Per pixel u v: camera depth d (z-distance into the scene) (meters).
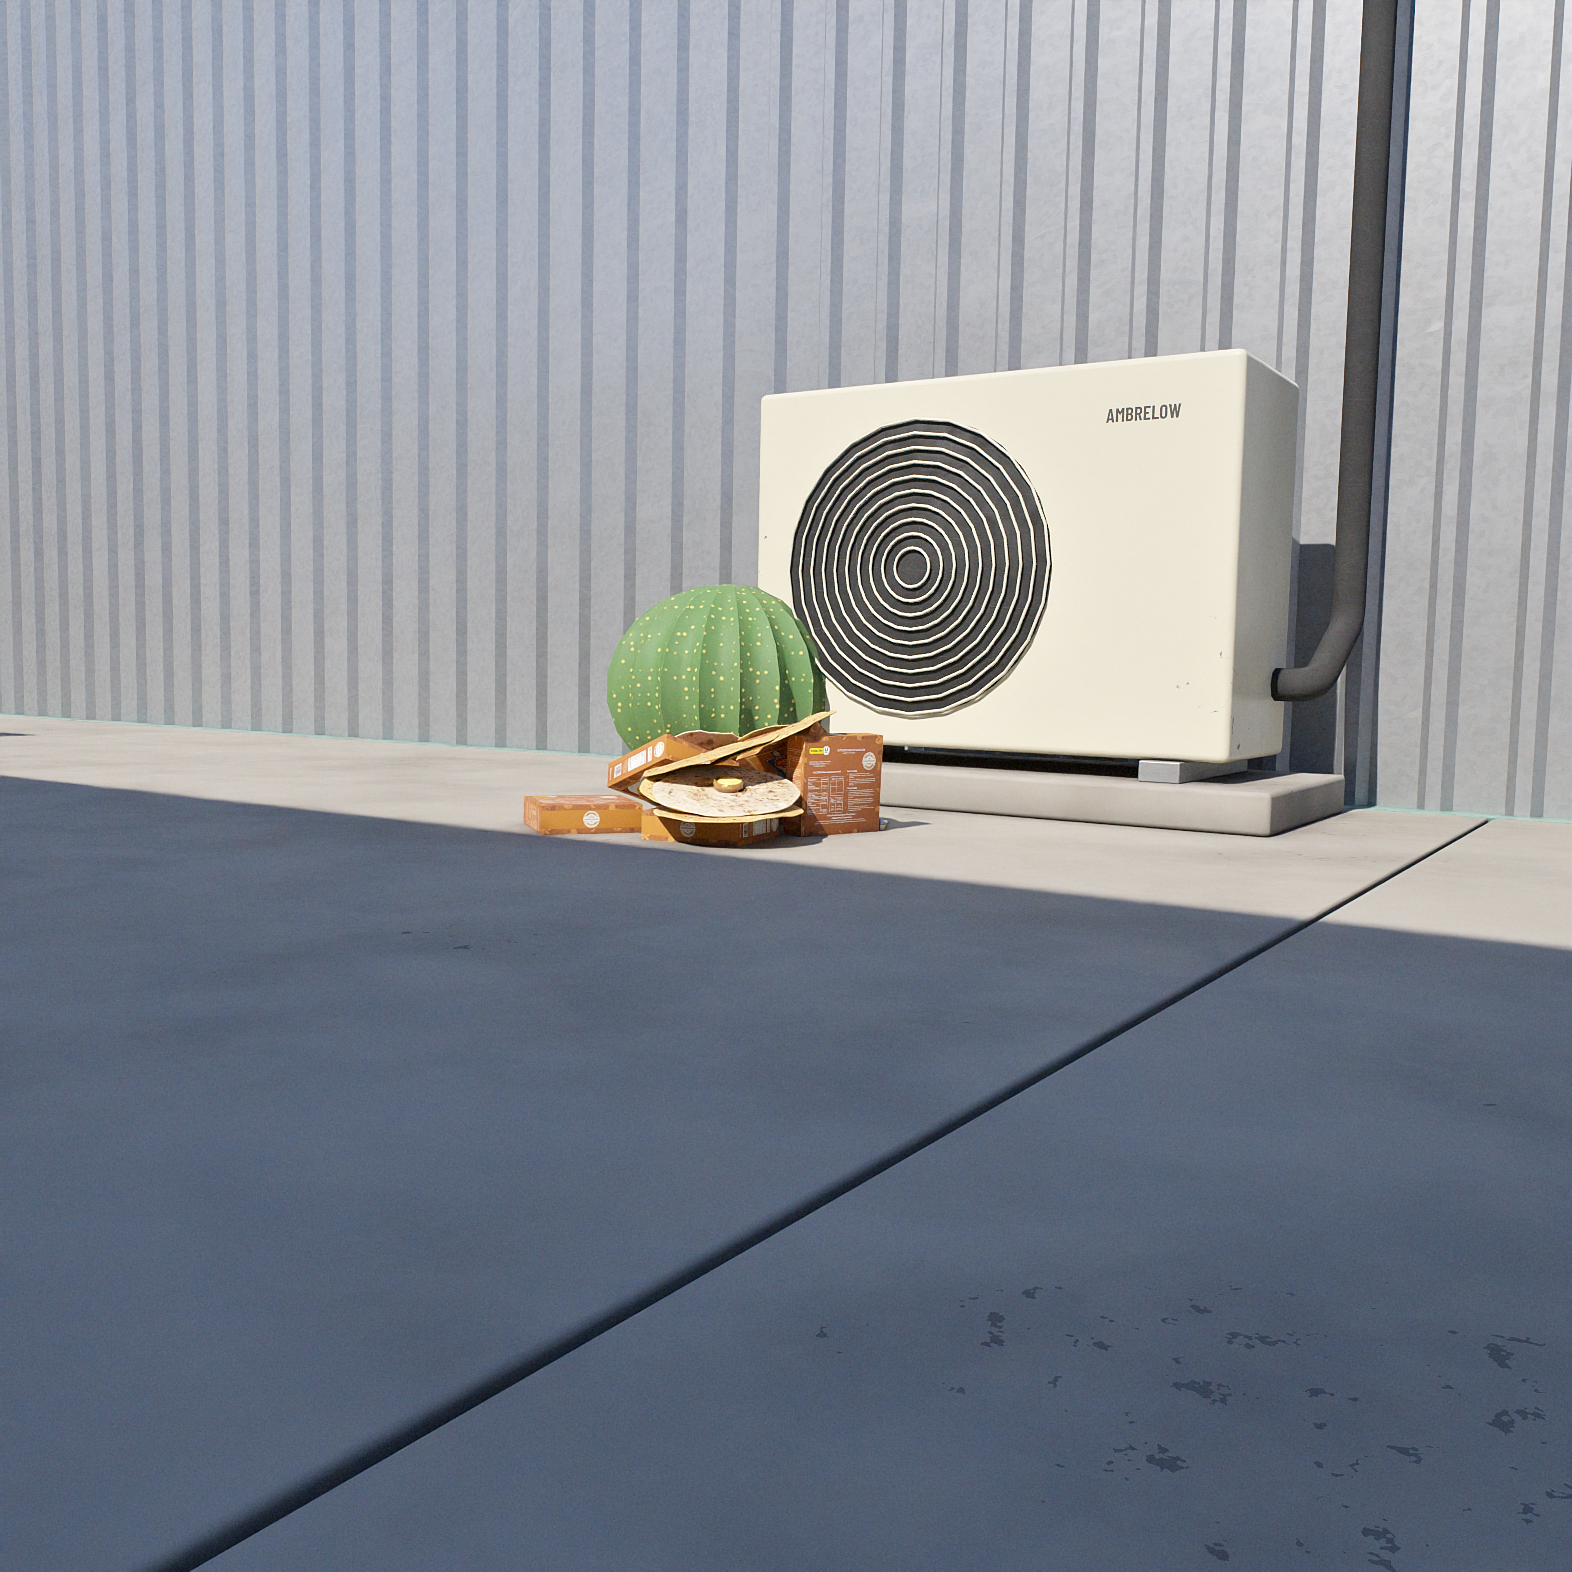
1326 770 2.470
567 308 3.318
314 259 3.750
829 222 2.905
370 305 3.668
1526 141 2.250
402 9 3.544
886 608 2.309
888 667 2.306
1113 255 2.617
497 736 3.495
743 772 1.865
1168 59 2.540
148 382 4.186
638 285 3.202
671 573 3.176
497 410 3.429
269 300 3.877
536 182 3.316
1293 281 2.429
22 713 4.642
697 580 3.165
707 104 3.075
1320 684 2.171
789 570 2.397
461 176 3.455
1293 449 2.219
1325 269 2.421
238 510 4.001
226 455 4.009
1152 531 2.070
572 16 3.258
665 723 2.323
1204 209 2.524
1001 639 2.204
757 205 3.022
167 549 4.170
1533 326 2.260
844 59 2.883
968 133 2.755
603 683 3.327
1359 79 2.266
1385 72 2.237
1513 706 2.303
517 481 3.433
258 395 3.925
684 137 3.103
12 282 4.529
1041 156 2.679
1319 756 2.474
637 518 3.244
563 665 3.390
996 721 2.220
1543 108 2.235
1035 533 2.163
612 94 3.210
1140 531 2.079
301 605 3.882
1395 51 2.324
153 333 4.123
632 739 2.416
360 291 3.685
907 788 2.232
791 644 2.346
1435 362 2.339
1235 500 2.006
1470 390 2.303
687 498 3.166
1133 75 2.577
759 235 3.024
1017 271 2.707
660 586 3.221
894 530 2.292
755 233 3.029
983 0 2.722
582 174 3.243
